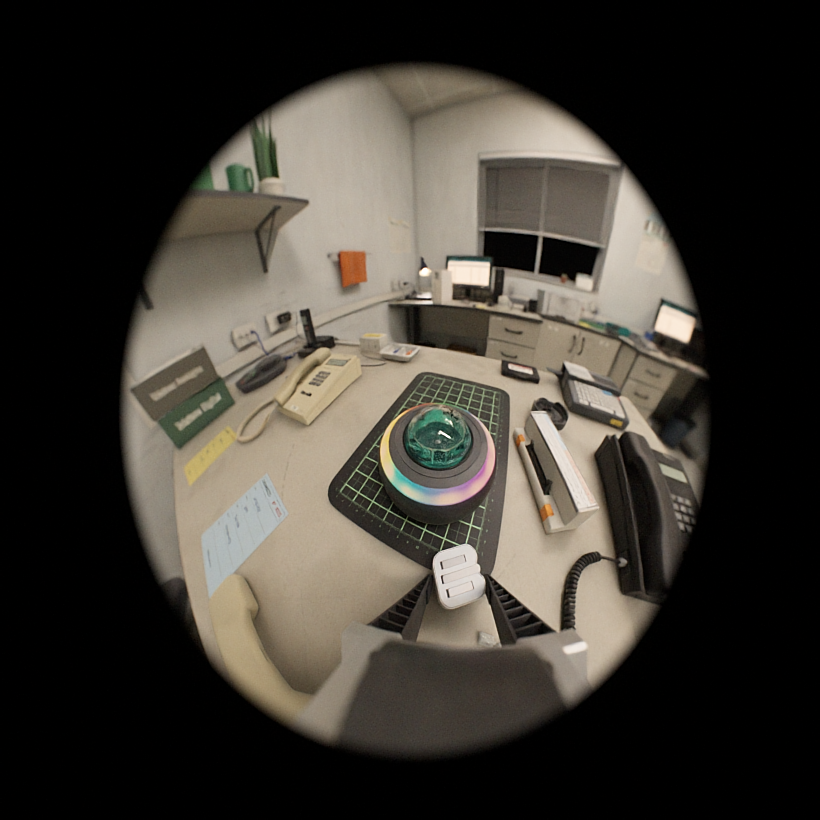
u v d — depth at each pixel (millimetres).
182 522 156
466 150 1029
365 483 235
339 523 196
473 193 1245
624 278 956
